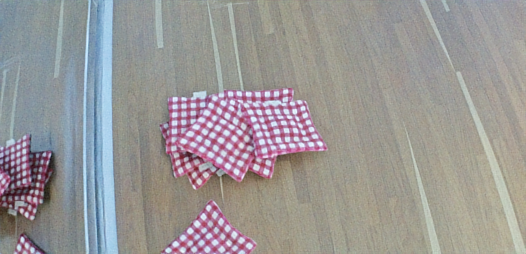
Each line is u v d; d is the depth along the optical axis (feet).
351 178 2.890
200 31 3.574
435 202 2.727
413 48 3.193
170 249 2.855
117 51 3.646
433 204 2.724
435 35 3.207
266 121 2.940
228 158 2.837
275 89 3.246
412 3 3.353
